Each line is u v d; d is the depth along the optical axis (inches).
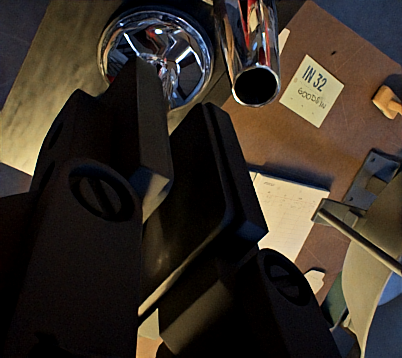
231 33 2.71
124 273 2.01
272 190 27.17
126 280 1.99
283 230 29.34
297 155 27.89
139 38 4.97
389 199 15.87
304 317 2.69
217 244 3.01
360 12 74.12
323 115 27.53
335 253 34.85
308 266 33.65
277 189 27.37
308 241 32.31
